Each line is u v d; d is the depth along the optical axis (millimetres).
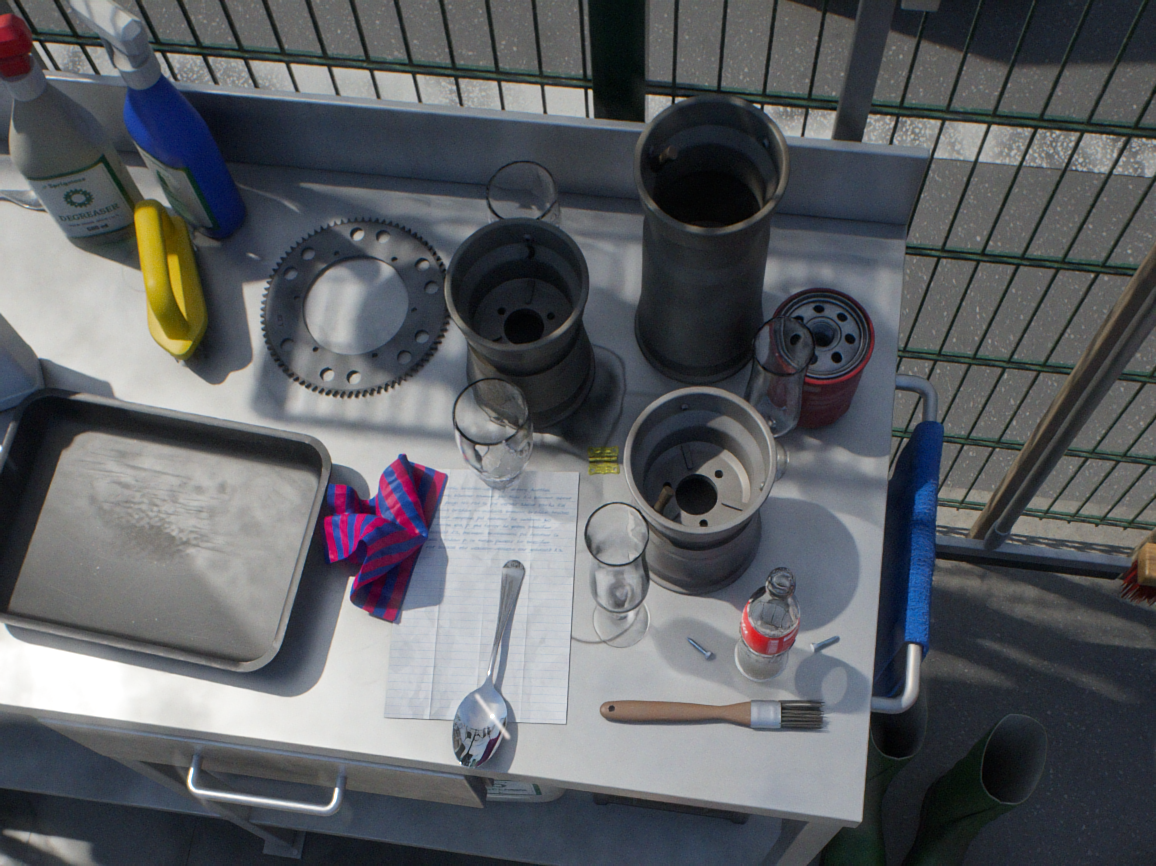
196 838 1878
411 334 1107
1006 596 1923
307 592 1047
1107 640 1896
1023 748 1561
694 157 954
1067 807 1829
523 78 1167
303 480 1072
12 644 1047
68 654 1042
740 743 993
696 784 986
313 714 1017
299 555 1013
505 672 1018
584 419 1079
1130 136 1122
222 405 1101
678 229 884
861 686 1001
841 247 1114
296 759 1056
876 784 1626
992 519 1787
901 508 1151
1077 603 1914
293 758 1053
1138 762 1842
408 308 1114
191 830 1882
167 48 1197
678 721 996
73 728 1071
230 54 1192
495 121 1066
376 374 1097
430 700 1014
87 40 1205
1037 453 1585
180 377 1111
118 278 1143
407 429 1085
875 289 1101
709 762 990
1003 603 1920
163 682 1031
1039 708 1872
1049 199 1222
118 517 1071
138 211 1060
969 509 1892
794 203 1110
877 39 956
